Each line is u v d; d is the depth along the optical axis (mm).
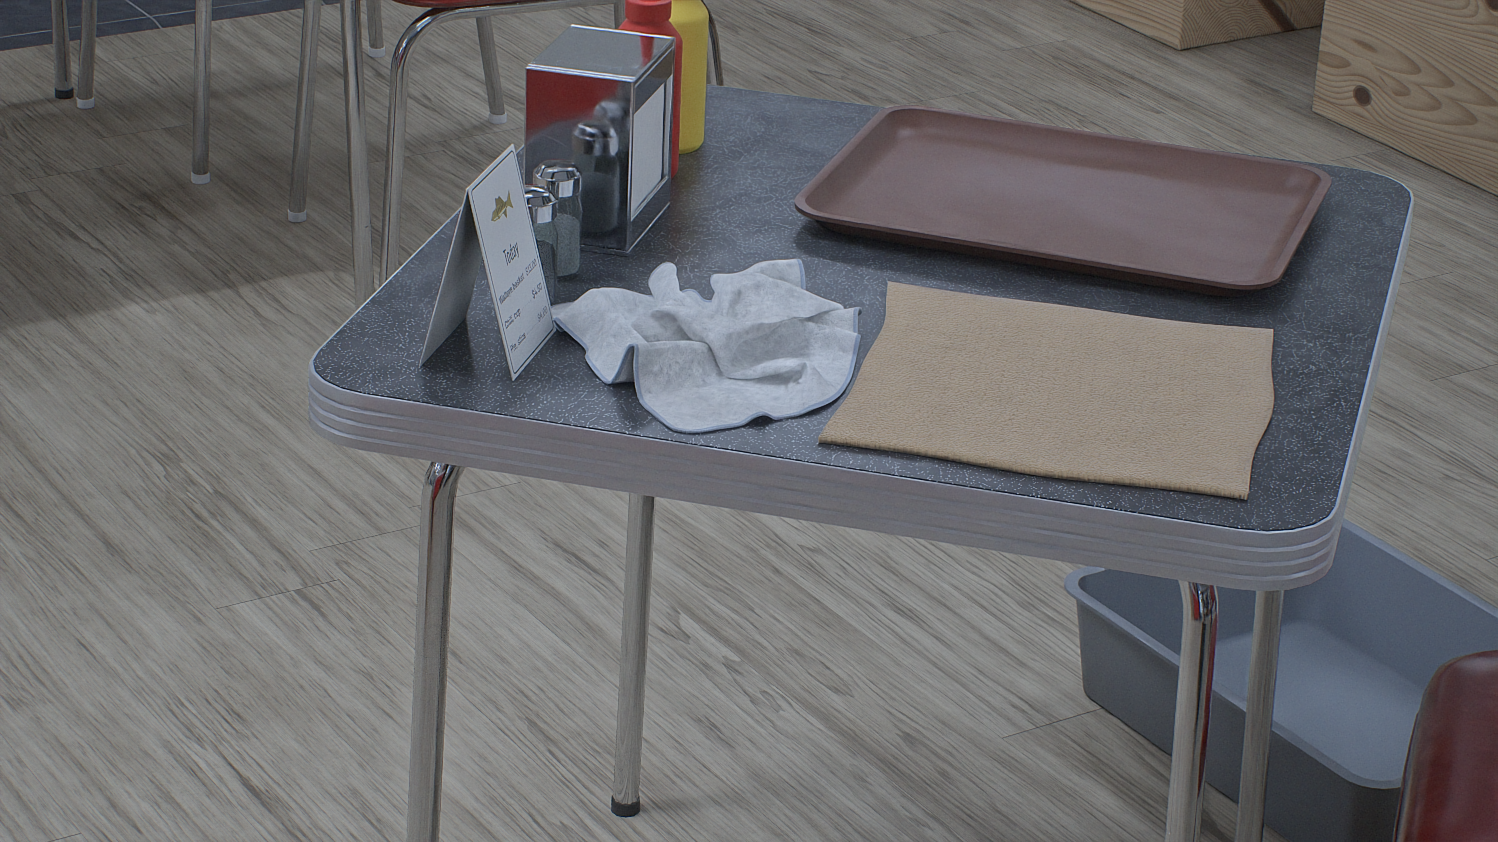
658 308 2452
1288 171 2836
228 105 5140
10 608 3621
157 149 4948
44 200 4738
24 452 3980
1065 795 3358
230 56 5355
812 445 2329
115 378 4188
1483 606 3496
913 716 3491
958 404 2395
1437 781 2468
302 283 4499
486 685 3512
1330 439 2376
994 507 2279
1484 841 2386
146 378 4192
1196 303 2600
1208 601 2353
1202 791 2416
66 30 5089
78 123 5036
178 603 3649
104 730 3392
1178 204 2791
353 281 4513
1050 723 3490
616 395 2392
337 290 4482
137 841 3203
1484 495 4049
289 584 3701
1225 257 2685
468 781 3332
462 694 3492
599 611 3675
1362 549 3636
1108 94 5373
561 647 3595
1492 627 3481
